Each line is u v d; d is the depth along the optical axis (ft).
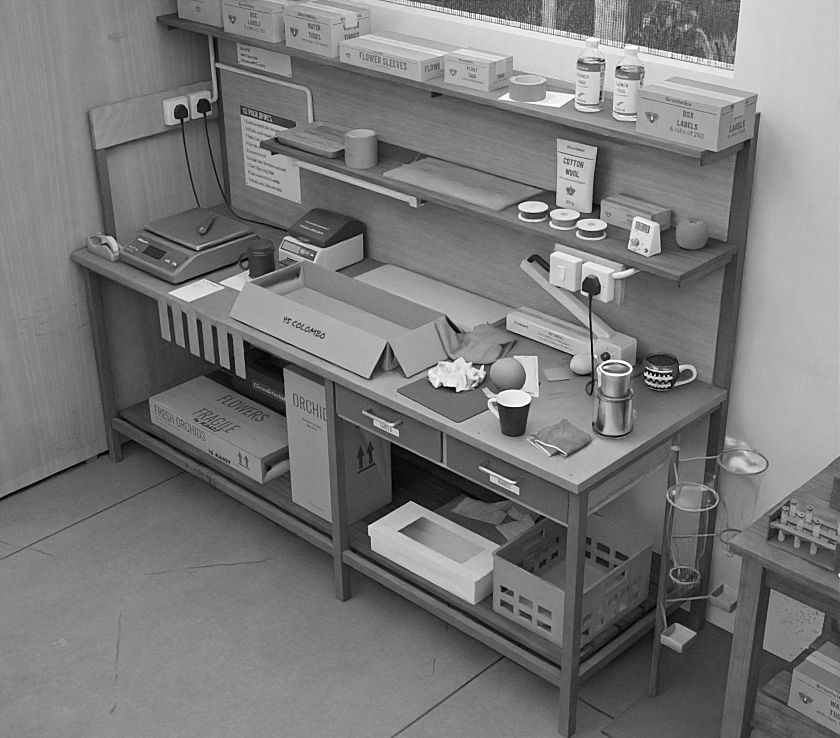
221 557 14.514
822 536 9.845
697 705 12.319
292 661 12.962
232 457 14.767
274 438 14.752
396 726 12.145
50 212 14.713
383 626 13.433
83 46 14.349
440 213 13.763
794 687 10.971
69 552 14.618
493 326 12.982
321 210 14.616
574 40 12.296
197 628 13.426
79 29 14.248
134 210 15.532
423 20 13.292
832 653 11.085
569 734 11.975
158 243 14.502
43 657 13.042
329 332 12.595
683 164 11.451
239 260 14.197
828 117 10.607
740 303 11.828
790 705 11.073
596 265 11.263
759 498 12.455
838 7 10.227
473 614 12.548
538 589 11.954
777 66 10.761
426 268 14.211
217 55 15.443
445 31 13.139
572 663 11.580
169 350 16.606
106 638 13.295
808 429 11.796
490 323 13.118
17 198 14.357
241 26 13.898
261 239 14.174
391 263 14.489
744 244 11.415
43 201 14.604
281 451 14.578
